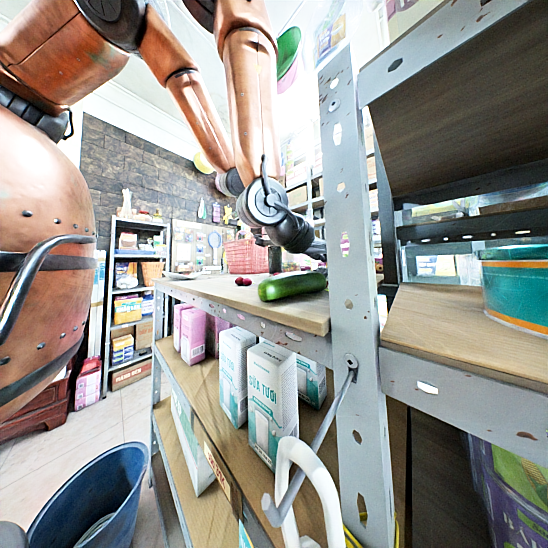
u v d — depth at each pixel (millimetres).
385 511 123
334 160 163
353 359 141
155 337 789
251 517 234
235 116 193
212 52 1326
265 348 337
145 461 627
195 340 591
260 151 200
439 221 430
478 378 96
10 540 225
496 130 225
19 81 266
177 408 630
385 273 487
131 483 654
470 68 151
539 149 268
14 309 141
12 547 220
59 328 198
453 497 241
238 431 345
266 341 368
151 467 708
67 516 553
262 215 205
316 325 157
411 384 117
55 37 238
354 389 142
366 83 147
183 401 453
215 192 2390
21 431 896
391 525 134
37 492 700
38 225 173
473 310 193
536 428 83
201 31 1205
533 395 84
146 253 1489
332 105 163
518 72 155
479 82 163
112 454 661
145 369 1413
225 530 396
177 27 1181
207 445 333
